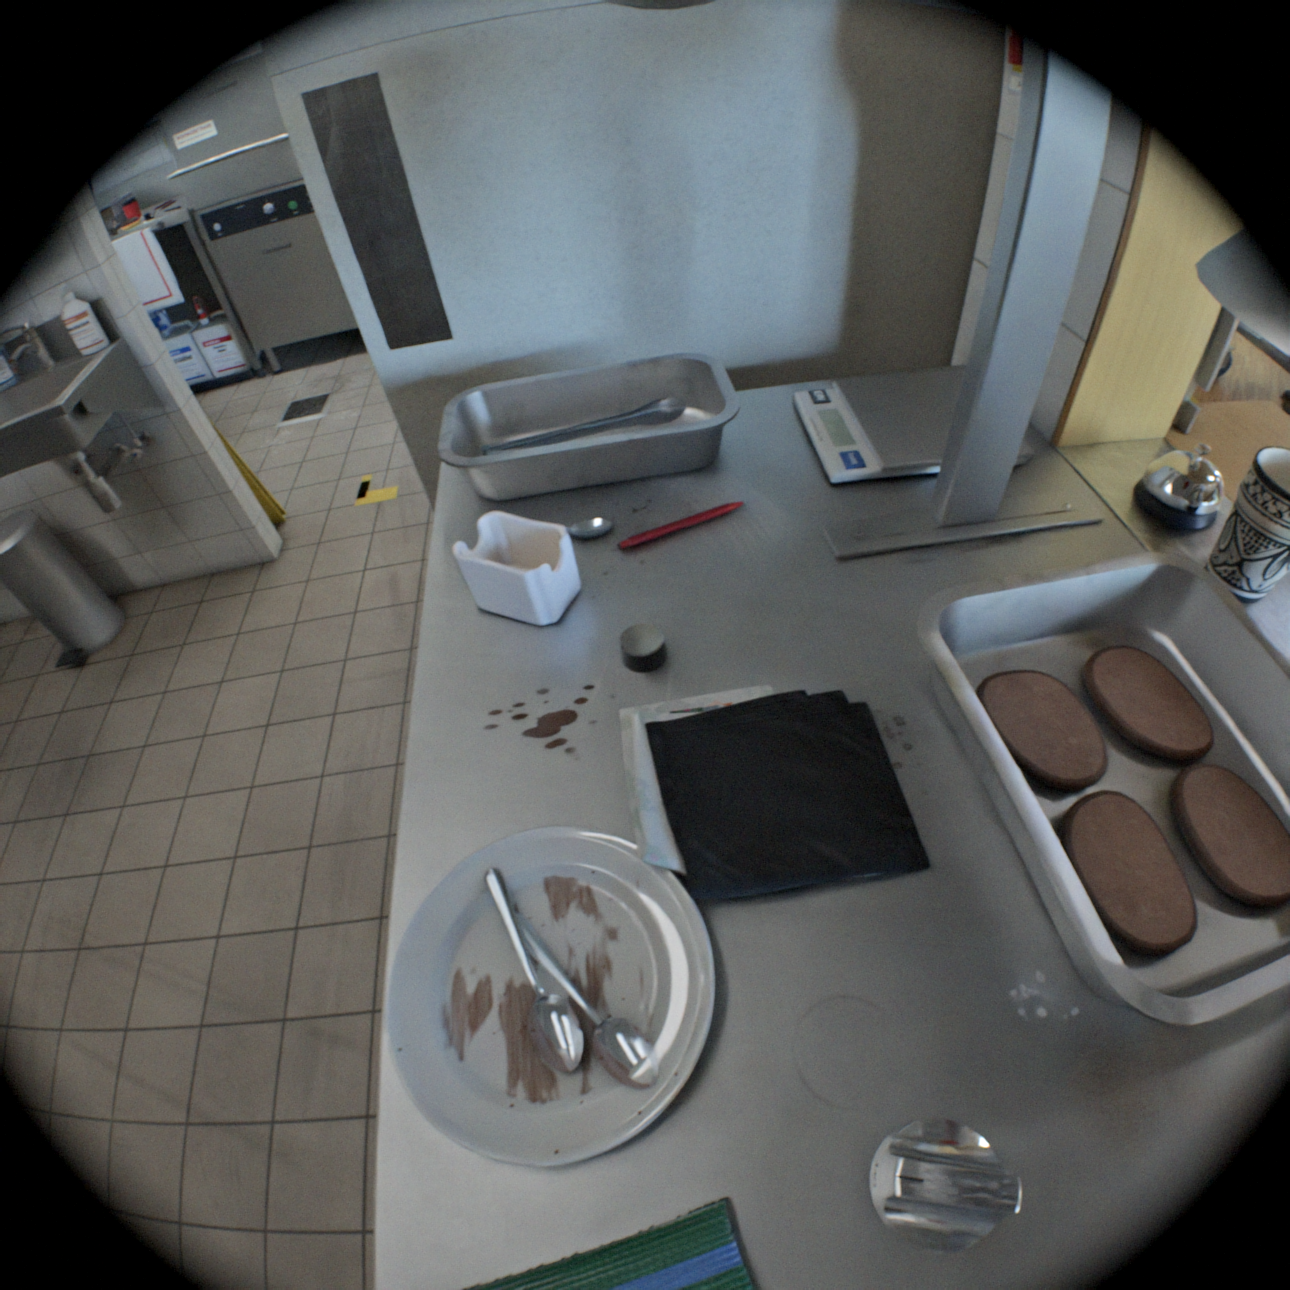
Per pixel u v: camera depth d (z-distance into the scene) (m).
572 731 0.519
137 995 1.315
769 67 0.631
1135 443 0.693
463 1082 0.358
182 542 2.102
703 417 0.782
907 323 0.882
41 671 2.011
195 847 1.541
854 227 0.776
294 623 2.009
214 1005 1.295
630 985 0.391
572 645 0.577
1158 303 0.565
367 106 0.622
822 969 0.392
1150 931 0.368
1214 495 0.574
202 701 1.843
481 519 0.593
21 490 1.827
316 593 2.088
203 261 2.741
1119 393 0.645
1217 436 0.694
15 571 1.734
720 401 0.707
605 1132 0.334
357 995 1.294
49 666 2.021
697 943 0.393
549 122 0.661
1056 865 0.352
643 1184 0.330
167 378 1.694
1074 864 0.400
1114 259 0.542
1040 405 0.707
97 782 1.694
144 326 1.595
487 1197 0.331
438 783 0.501
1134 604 0.514
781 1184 0.324
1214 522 0.603
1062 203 0.395
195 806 1.617
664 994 0.381
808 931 0.407
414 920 0.415
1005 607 0.495
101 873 1.513
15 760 1.775
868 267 0.818
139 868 1.515
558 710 0.534
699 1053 0.353
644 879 0.422
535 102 0.643
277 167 2.492
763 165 0.714
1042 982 0.372
